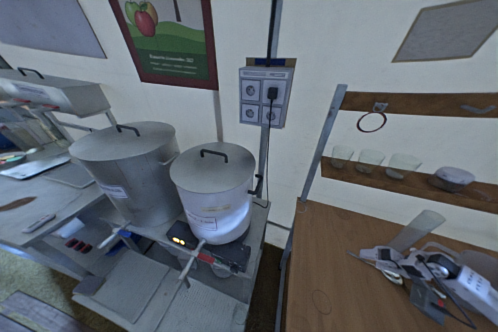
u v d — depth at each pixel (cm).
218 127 97.7
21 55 121.2
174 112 103.1
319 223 75.7
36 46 108.8
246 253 68.7
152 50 82.8
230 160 63.1
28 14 97.5
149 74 91.2
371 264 62.0
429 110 49.7
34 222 78.9
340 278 58.5
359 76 62.3
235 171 58.2
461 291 35.2
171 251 120.7
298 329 48.5
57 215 83.3
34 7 93.7
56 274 135.1
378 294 55.7
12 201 91.3
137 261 104.0
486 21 49.5
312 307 52.2
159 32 76.8
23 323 116.7
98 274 99.8
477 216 77.7
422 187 55.2
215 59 74.4
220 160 62.9
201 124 101.1
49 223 79.9
